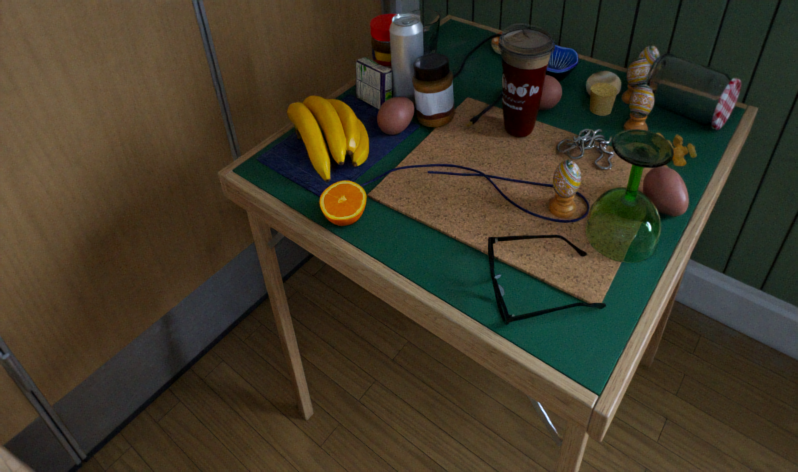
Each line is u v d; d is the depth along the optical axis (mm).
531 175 956
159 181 1290
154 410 1500
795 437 1375
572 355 705
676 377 1504
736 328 1601
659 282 784
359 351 1607
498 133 1049
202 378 1564
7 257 1076
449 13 1735
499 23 1639
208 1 1238
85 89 1088
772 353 1545
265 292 1725
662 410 1439
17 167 1036
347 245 863
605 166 966
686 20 1309
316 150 929
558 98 1075
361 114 1120
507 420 1438
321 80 1614
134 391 1435
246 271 1625
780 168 1334
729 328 1609
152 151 1250
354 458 1384
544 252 827
